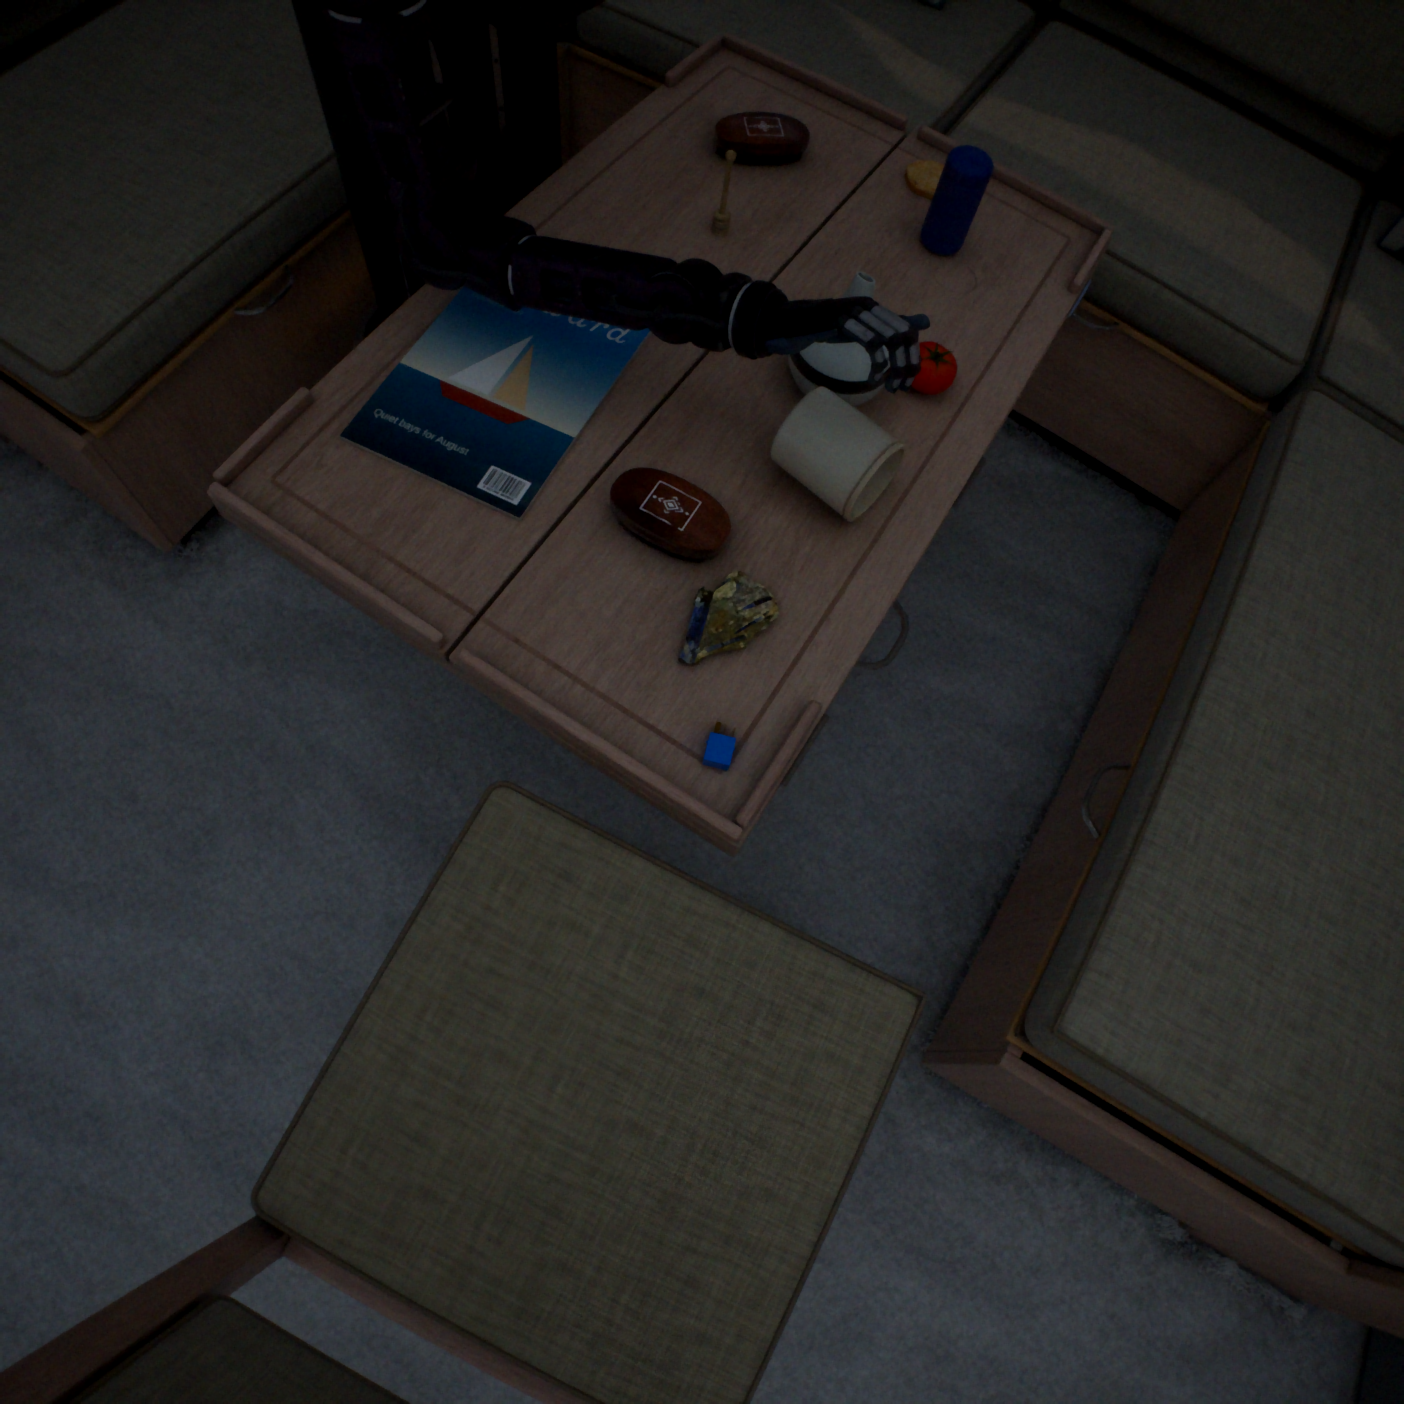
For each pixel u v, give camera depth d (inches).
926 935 50.04
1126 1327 43.18
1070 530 61.14
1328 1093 31.57
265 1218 25.95
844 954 30.96
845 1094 29.17
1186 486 57.70
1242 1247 40.24
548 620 32.10
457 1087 27.96
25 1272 38.97
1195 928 33.57
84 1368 16.53
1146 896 33.86
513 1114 27.93
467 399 34.94
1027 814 53.26
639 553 33.44
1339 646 38.97
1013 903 46.59
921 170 42.62
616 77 56.01
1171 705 39.07
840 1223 44.07
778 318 28.28
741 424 36.06
